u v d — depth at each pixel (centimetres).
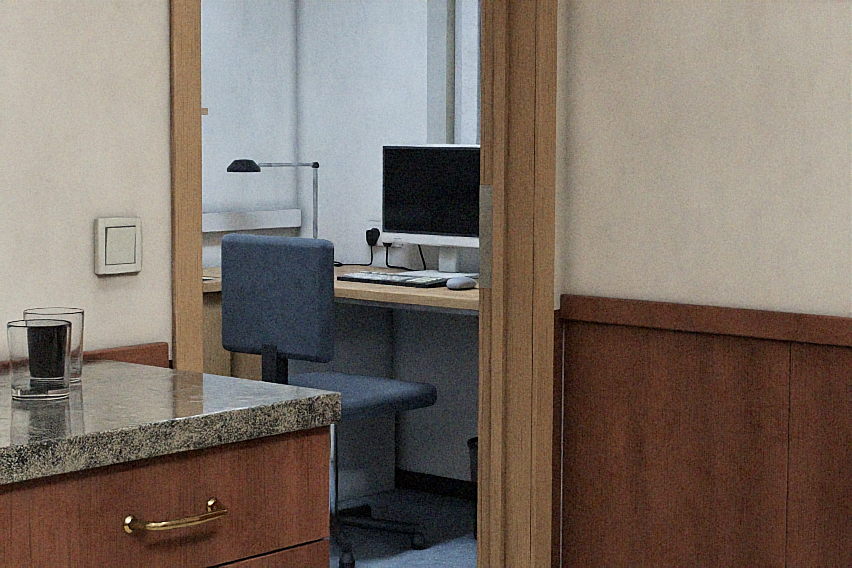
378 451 597.1
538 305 339.9
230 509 215.9
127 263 262.6
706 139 325.0
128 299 264.2
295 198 630.7
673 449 333.9
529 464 343.4
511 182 341.8
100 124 258.2
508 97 340.9
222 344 511.8
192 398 221.0
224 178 604.1
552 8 337.5
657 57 330.7
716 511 328.7
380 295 516.8
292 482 223.9
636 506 340.2
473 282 525.6
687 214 328.6
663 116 330.6
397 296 512.6
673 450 333.9
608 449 343.5
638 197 335.4
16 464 188.8
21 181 248.2
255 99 612.9
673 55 328.4
